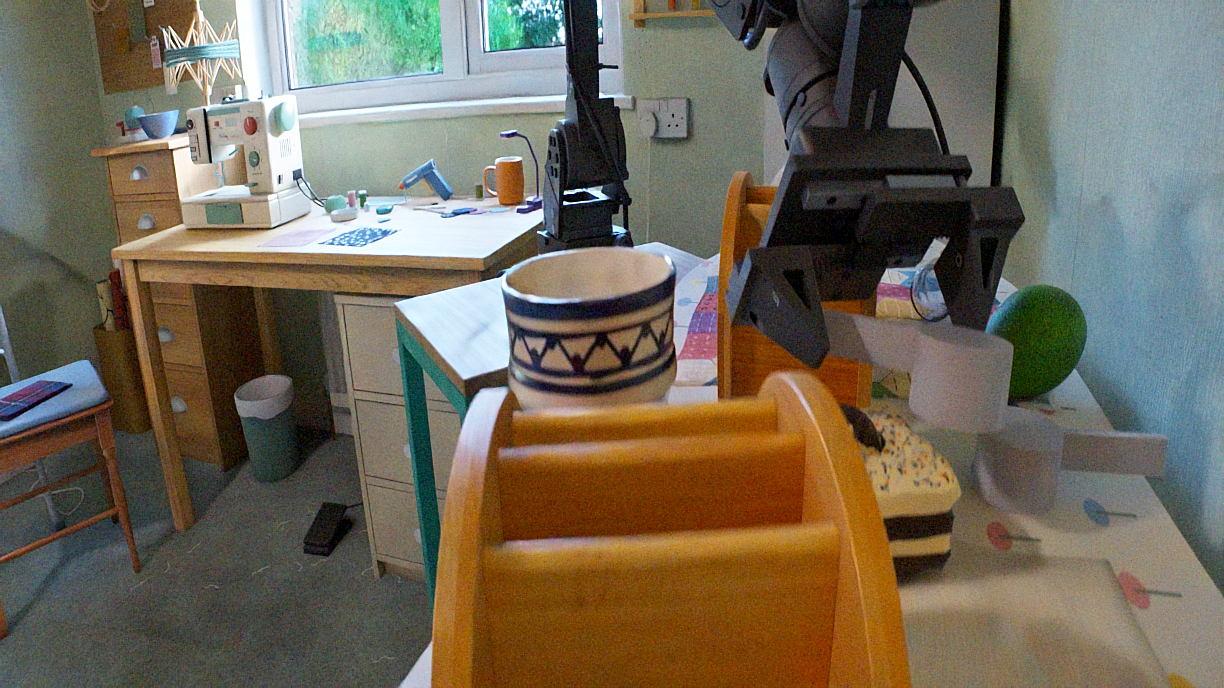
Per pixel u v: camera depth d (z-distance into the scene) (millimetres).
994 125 1091
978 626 283
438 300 971
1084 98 658
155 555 2035
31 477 2476
